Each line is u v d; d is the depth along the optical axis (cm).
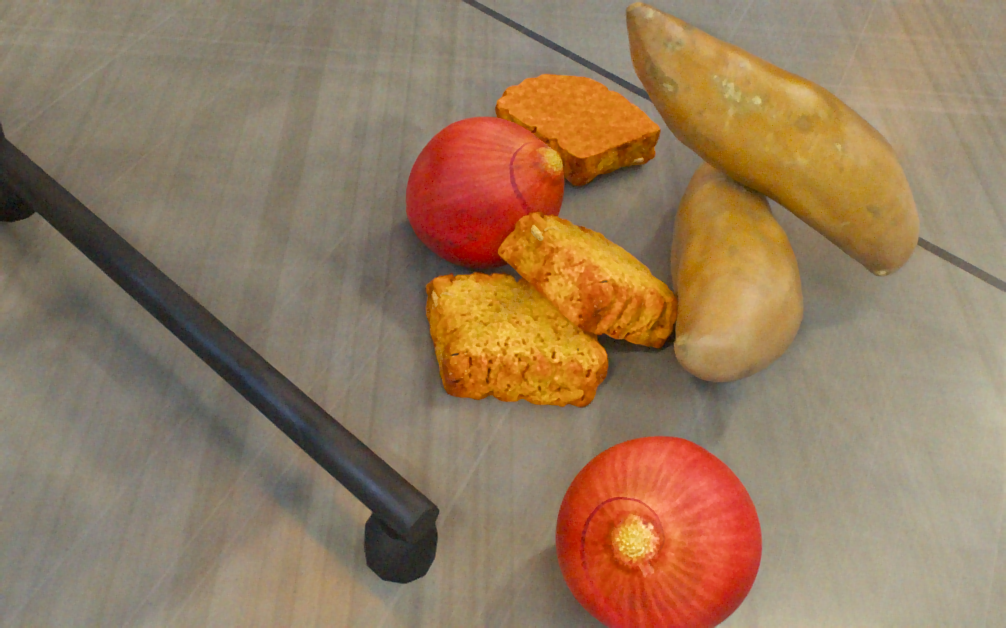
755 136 44.5
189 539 40.3
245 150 56.9
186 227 52.5
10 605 38.1
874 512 42.5
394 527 37.4
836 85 63.7
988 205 56.3
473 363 44.5
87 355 46.4
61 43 63.3
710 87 43.0
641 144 55.4
